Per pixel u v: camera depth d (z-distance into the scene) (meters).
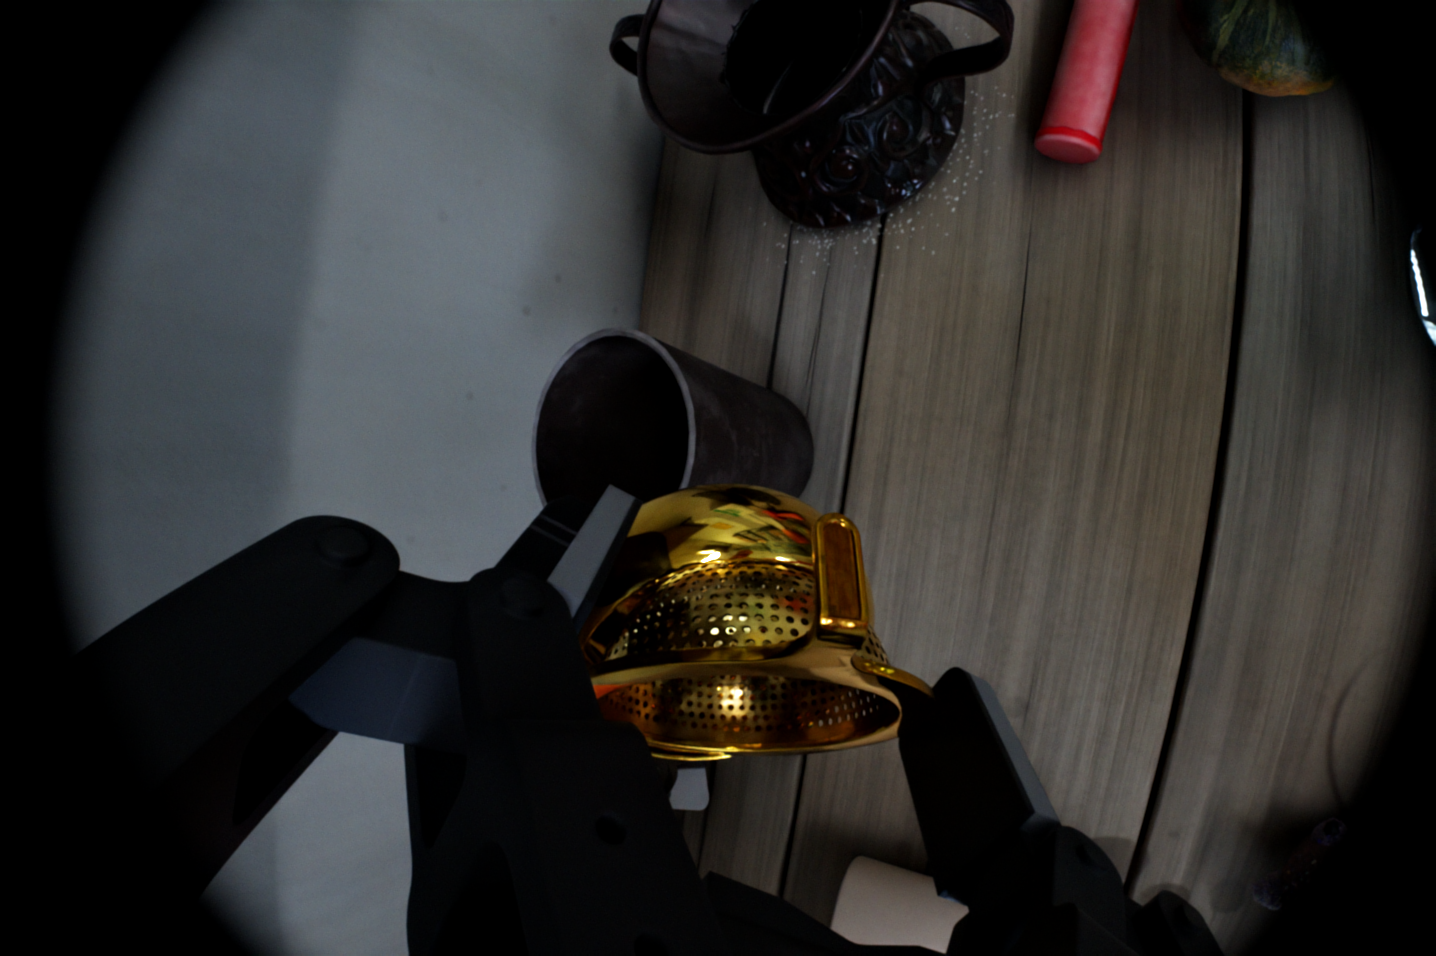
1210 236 0.216
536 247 0.309
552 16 0.293
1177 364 0.222
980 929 0.082
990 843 0.088
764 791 0.310
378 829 0.271
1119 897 0.074
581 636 0.113
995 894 0.083
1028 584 0.248
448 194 0.266
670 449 0.312
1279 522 0.202
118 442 0.176
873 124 0.250
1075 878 0.074
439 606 0.067
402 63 0.237
